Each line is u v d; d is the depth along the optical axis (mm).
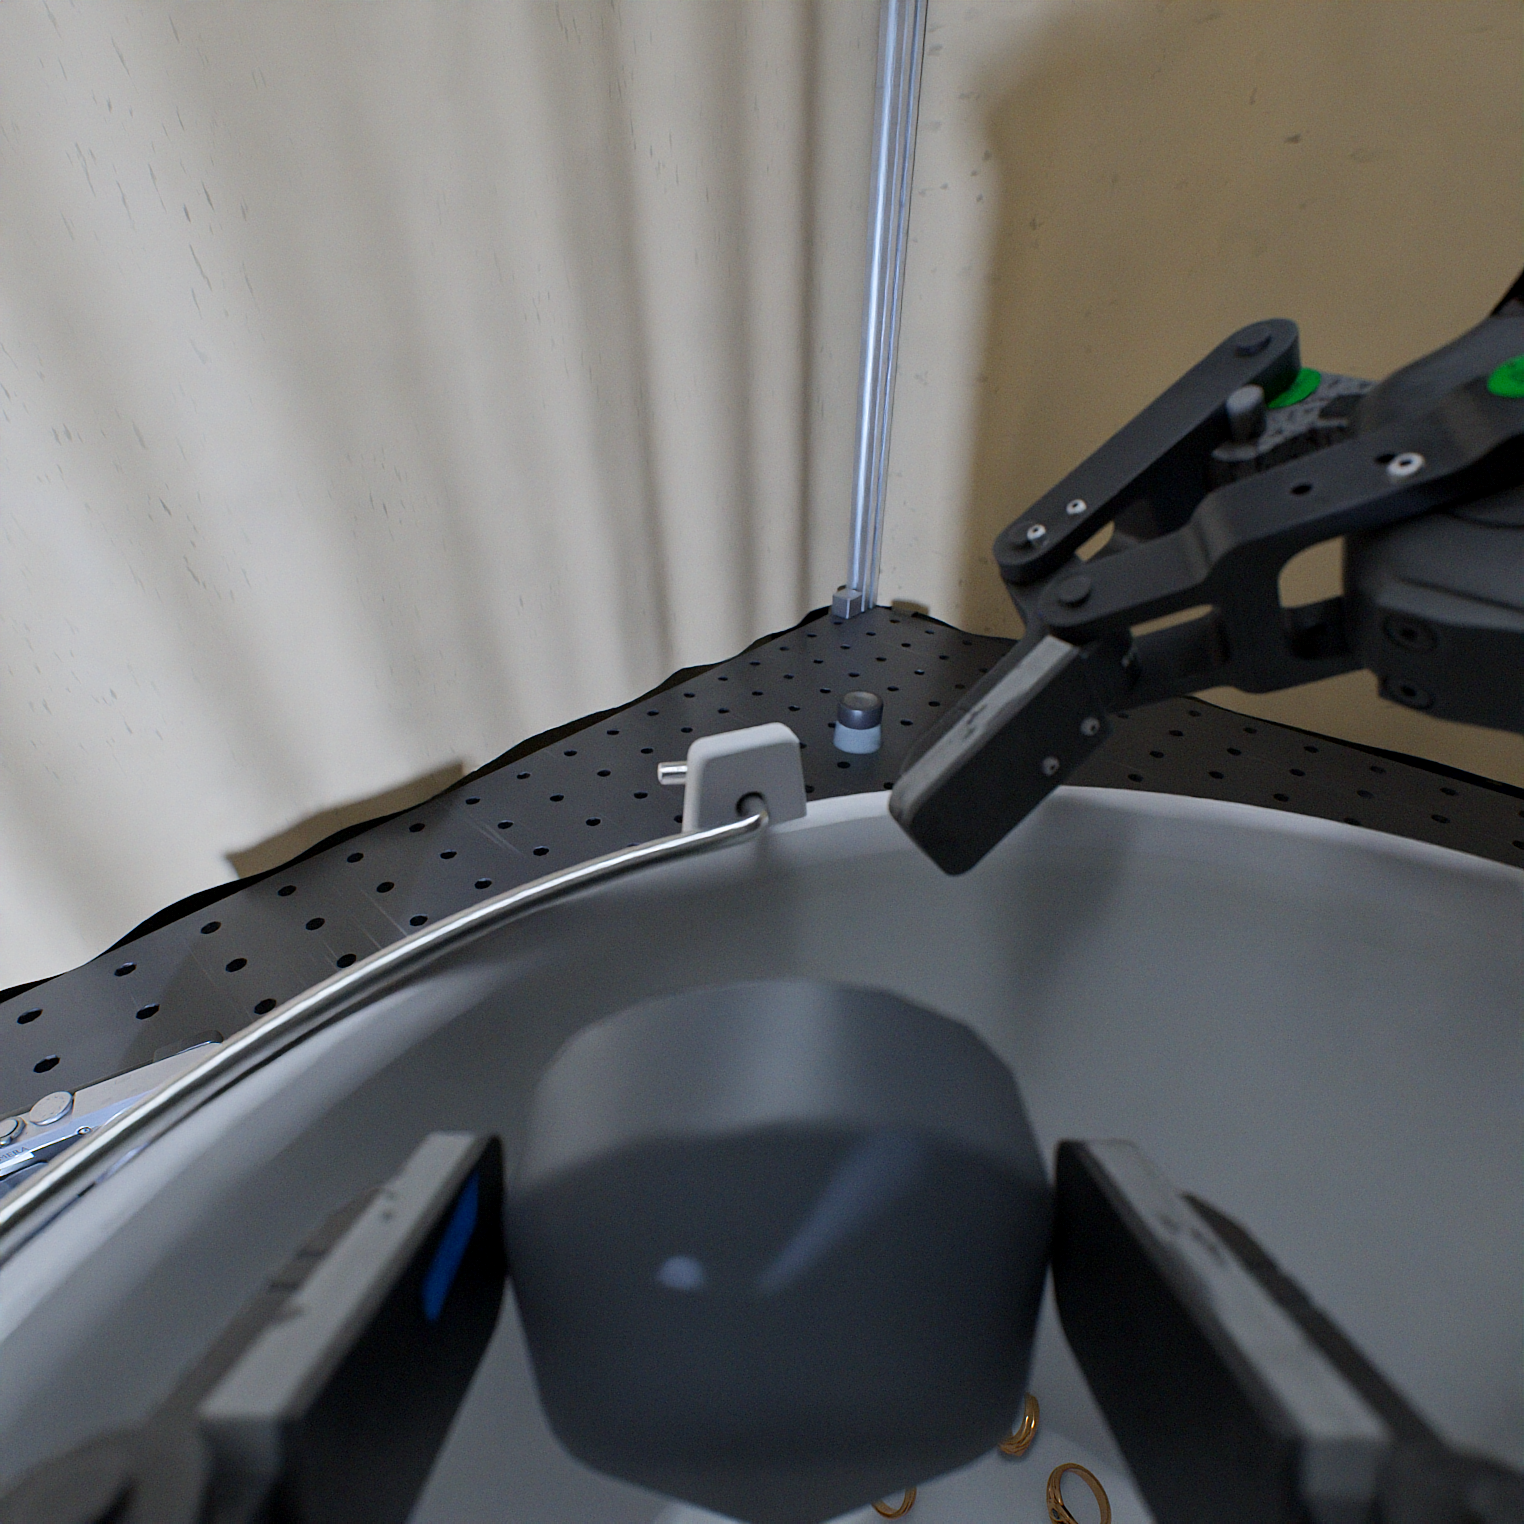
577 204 568
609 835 614
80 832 493
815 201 740
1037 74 665
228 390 456
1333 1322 61
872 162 743
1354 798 641
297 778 582
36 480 414
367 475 533
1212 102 599
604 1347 59
